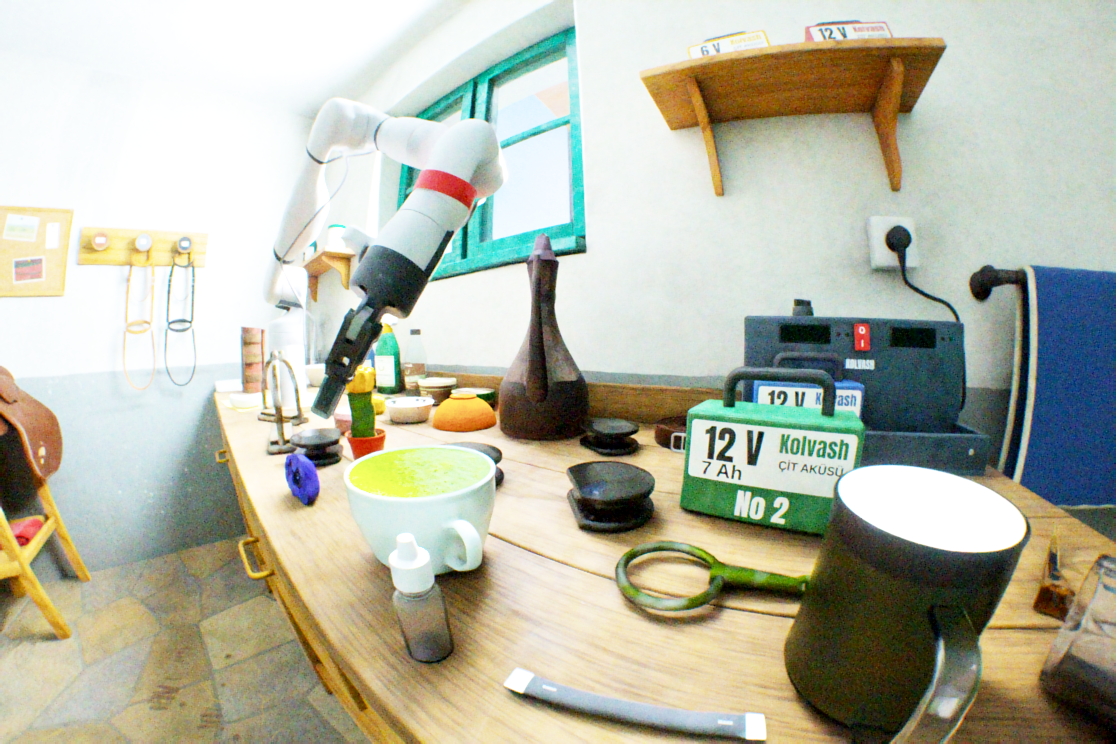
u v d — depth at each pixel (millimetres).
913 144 299
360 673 104
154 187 823
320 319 1586
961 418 299
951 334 257
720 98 432
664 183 590
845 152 383
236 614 757
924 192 307
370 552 209
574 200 832
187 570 859
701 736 75
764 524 226
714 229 547
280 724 429
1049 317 146
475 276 887
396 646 127
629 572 199
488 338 872
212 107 950
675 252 594
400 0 809
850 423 185
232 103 1035
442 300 970
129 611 499
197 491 1100
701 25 477
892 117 272
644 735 81
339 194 1450
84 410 634
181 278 1036
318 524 234
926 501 67
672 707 92
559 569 207
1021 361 194
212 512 1154
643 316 641
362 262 301
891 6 230
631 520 255
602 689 108
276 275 583
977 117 203
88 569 522
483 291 873
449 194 326
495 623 153
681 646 128
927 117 267
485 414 601
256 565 1080
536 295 501
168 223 929
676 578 186
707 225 554
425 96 1147
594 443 474
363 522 172
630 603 168
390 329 985
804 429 207
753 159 485
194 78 767
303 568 173
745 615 140
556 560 220
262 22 674
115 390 772
